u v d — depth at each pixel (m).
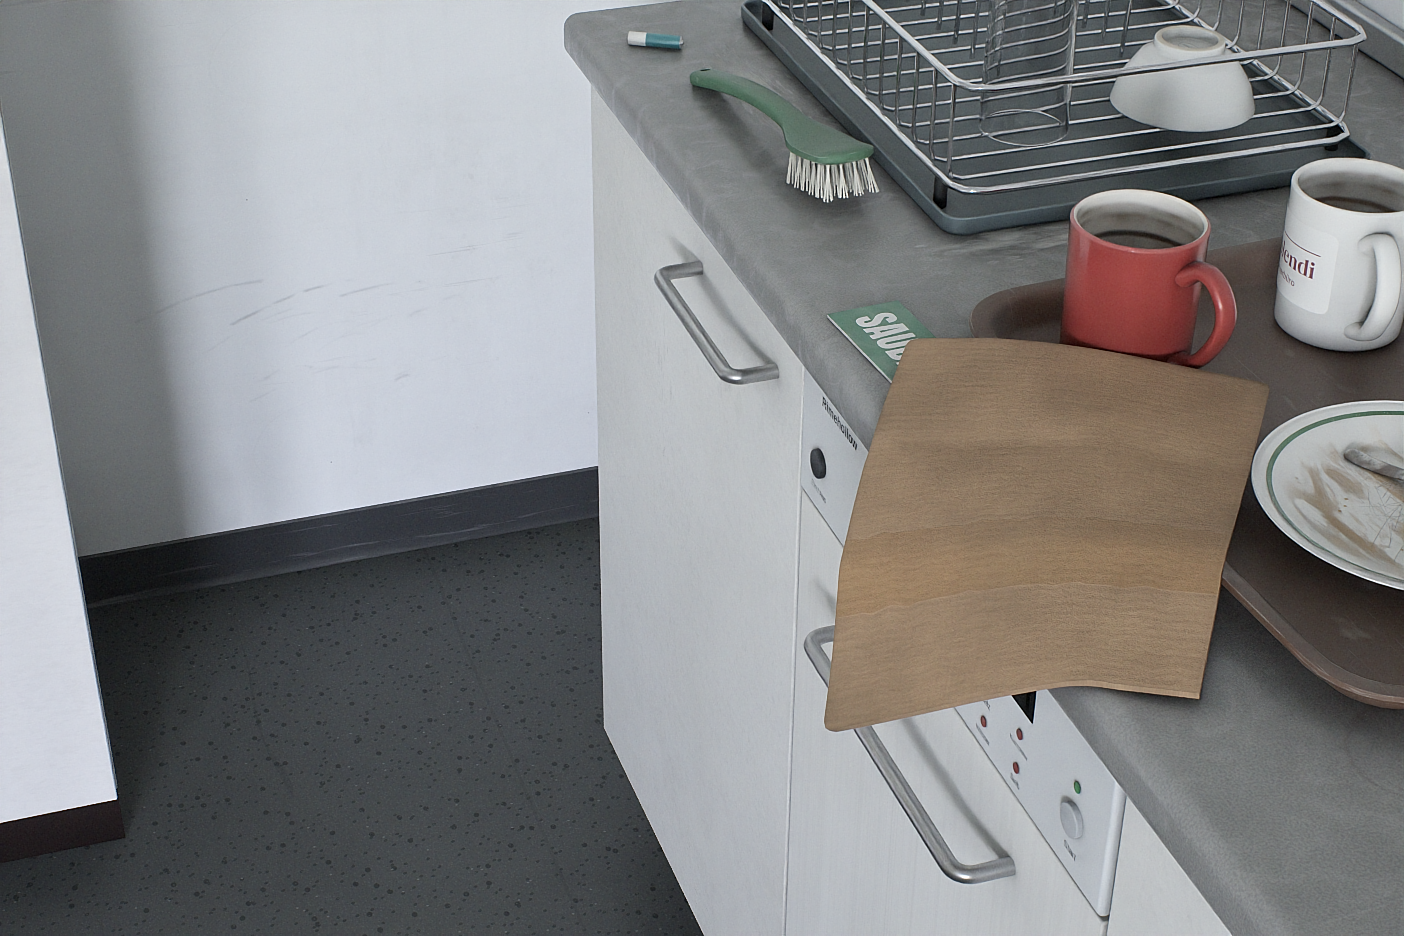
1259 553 1.210
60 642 2.061
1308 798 1.049
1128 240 1.378
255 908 2.195
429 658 2.532
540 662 2.528
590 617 2.600
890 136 1.655
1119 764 1.097
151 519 2.583
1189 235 1.352
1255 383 1.310
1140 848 1.139
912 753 1.432
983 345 1.350
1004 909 1.328
